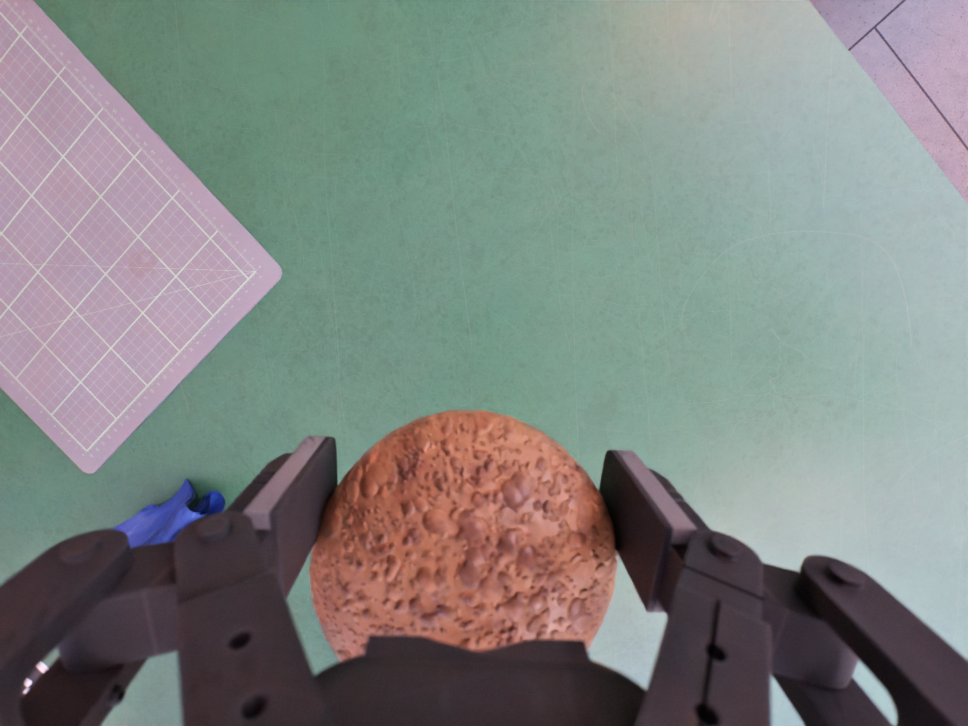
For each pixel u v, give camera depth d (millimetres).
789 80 333
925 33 1105
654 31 333
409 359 378
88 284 381
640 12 332
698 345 364
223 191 367
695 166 345
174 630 68
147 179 366
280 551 82
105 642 65
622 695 50
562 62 339
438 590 92
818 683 70
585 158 348
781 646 71
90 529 418
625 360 369
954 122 1131
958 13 1094
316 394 387
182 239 371
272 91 354
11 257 381
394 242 365
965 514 372
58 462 410
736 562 73
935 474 369
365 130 354
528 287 365
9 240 379
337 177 360
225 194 367
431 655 55
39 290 384
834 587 68
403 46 344
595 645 407
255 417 393
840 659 68
